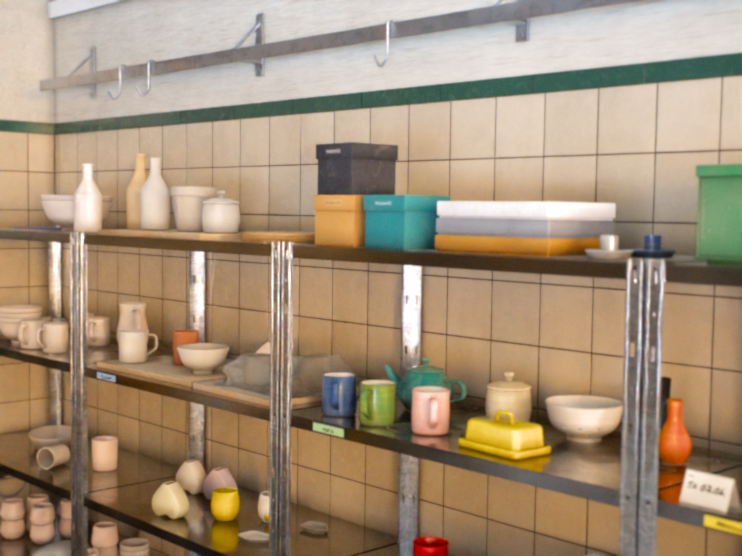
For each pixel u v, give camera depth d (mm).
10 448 4018
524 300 2652
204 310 3632
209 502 3315
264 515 3094
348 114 3094
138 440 3989
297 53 3249
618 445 2307
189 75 3667
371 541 2947
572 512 2569
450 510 2858
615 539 2484
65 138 4312
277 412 2635
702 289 2302
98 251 4157
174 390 2970
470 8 2746
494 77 2697
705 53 2279
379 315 3029
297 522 3116
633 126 2412
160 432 3878
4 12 4209
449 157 2818
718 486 1828
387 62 2971
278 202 3341
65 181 4325
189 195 3147
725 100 2250
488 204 2203
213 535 2982
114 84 4024
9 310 3825
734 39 2231
